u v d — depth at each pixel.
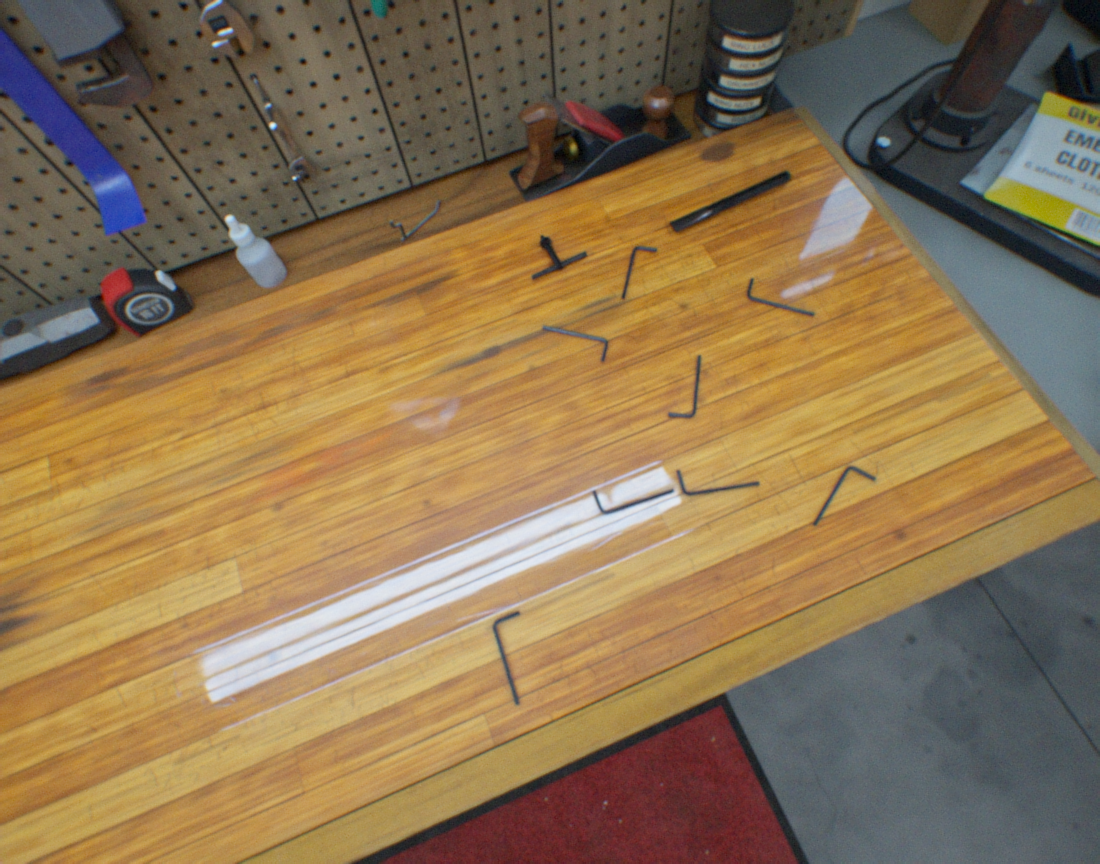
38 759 0.551
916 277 0.697
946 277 0.697
